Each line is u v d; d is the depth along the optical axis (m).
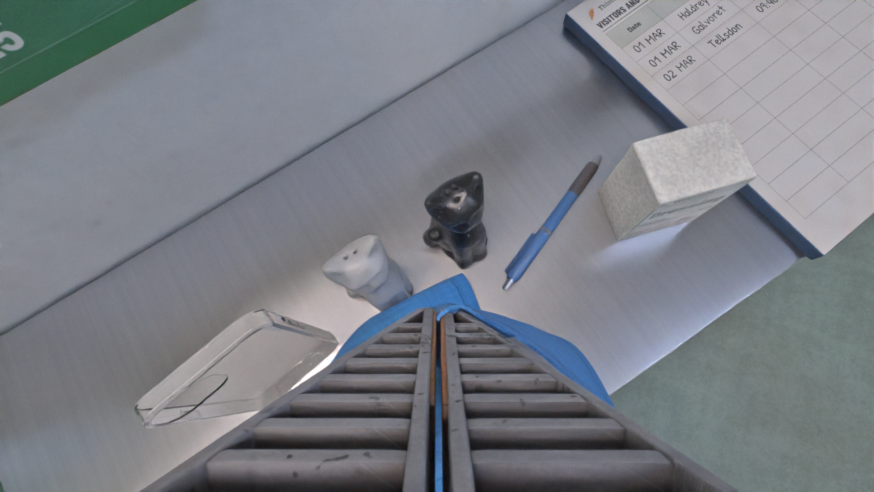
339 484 0.065
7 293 0.352
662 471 0.064
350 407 0.084
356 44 0.342
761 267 0.363
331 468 0.065
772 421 1.143
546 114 0.411
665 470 0.064
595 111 0.409
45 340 0.380
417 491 0.058
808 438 1.128
